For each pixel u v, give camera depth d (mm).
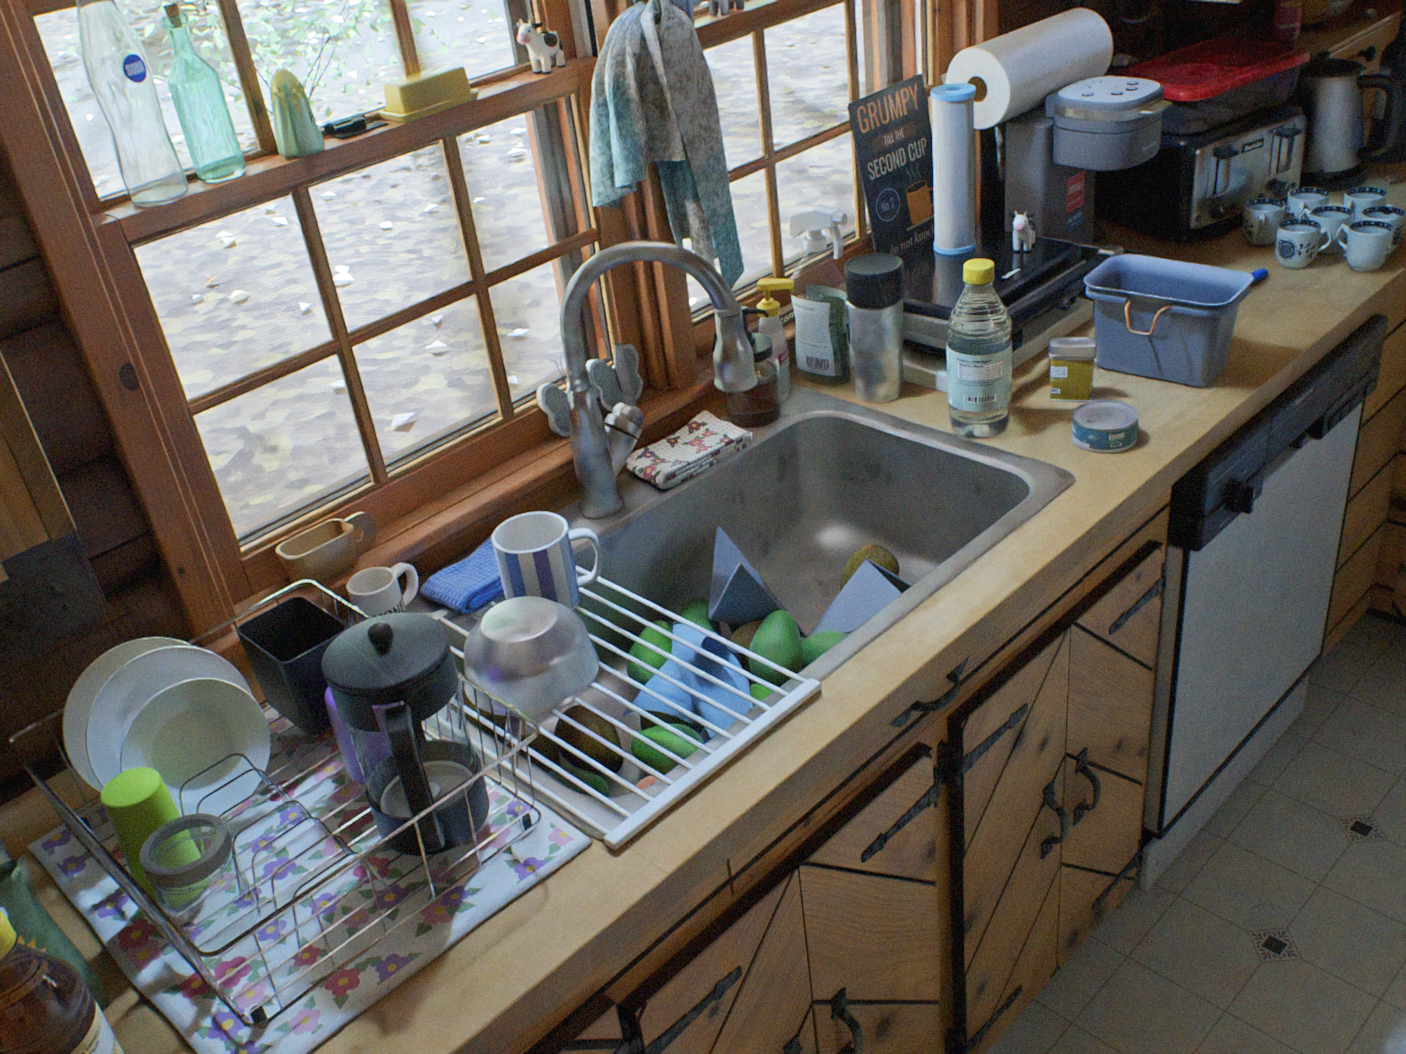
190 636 1515
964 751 1578
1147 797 2137
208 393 1483
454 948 1179
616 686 1790
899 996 1660
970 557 1595
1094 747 1859
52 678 1415
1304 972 2122
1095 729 1842
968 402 1813
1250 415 1882
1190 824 2297
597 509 1770
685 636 1671
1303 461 2090
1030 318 1923
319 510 1635
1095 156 2058
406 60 1578
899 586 1839
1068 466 1754
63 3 1297
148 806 1171
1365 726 2573
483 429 1775
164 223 1382
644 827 1279
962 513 1860
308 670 1370
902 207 2210
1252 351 1971
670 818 1286
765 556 1986
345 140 1509
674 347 1899
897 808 1503
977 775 1623
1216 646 2070
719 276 1606
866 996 1595
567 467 1800
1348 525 2455
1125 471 1727
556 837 1274
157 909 1075
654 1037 1295
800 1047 1510
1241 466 1861
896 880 1558
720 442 1861
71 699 1289
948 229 2069
